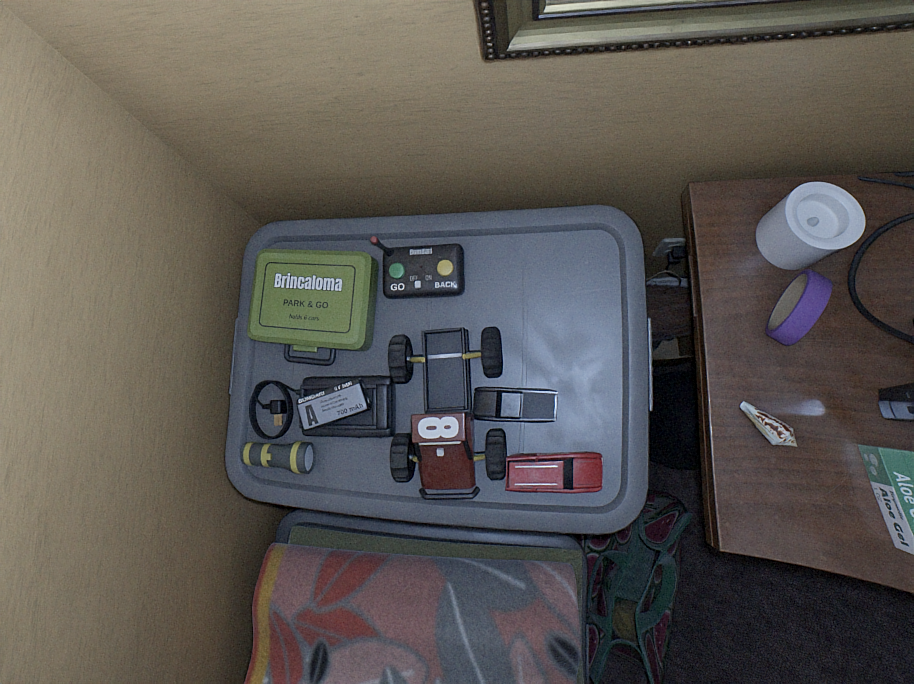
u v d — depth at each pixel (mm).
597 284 757
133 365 790
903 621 950
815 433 577
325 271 896
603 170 794
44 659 575
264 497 865
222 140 862
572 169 805
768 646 995
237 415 929
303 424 815
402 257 872
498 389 749
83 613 645
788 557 549
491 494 731
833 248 559
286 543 1141
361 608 886
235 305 1080
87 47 679
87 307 715
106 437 725
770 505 570
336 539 1097
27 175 640
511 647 772
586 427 704
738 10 422
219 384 1007
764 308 644
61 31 654
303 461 825
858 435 562
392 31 582
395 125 757
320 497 828
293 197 1038
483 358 748
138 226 823
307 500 835
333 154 860
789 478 572
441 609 845
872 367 577
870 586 976
